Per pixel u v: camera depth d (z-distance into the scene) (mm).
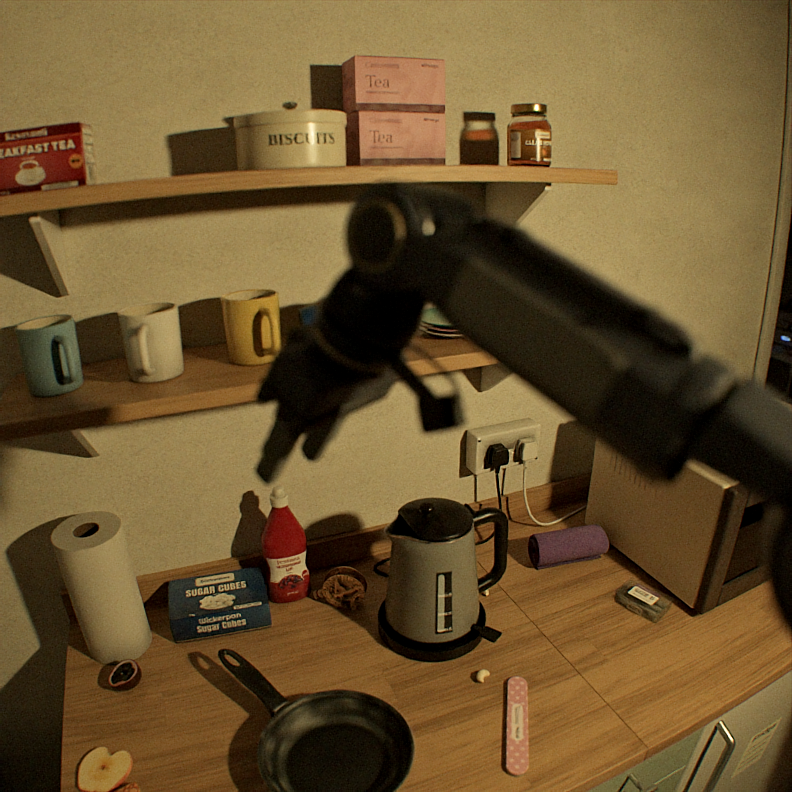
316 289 970
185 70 779
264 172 669
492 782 699
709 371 265
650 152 1117
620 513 1119
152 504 989
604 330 287
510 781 698
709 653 877
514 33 932
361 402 468
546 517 1289
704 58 1089
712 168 1193
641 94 1064
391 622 940
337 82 864
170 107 790
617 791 810
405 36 873
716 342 1378
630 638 929
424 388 404
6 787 1068
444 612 890
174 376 781
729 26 1084
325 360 415
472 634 945
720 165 1199
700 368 267
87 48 717
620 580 1073
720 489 878
